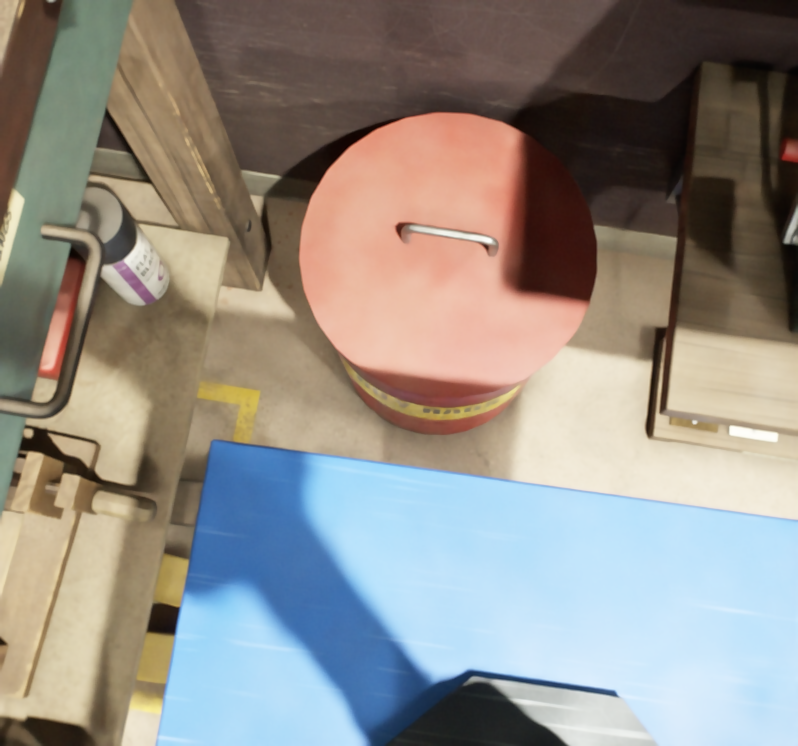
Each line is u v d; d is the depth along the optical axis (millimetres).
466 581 559
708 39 870
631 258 1387
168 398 1119
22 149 518
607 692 545
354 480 572
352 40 968
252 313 1369
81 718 1040
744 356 839
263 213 1403
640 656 549
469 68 983
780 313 848
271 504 569
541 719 533
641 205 1230
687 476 1316
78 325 575
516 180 1010
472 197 1000
